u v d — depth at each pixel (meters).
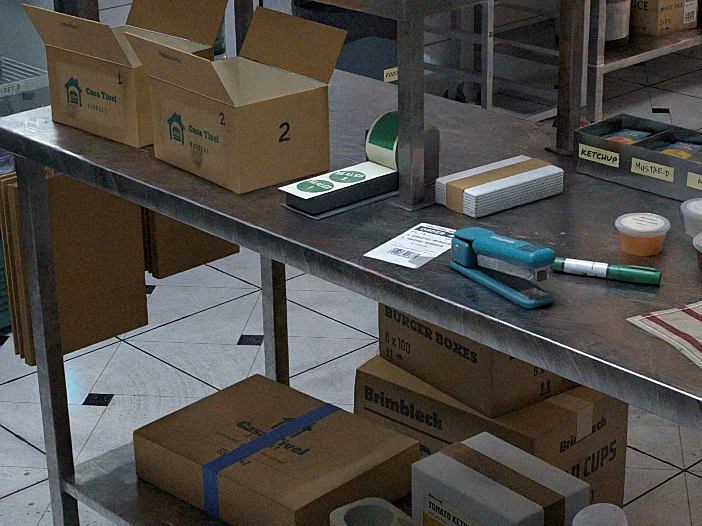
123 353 3.805
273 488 2.531
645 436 3.370
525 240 1.989
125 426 3.459
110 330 2.828
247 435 2.697
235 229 2.092
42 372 2.679
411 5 2.000
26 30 3.899
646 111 5.569
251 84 2.364
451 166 2.263
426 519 2.541
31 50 3.908
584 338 1.716
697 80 5.925
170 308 4.050
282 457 2.624
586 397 2.891
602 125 2.255
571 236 1.999
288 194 2.106
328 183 2.110
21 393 3.618
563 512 2.437
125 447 2.853
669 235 1.995
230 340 3.862
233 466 2.599
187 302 4.084
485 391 2.811
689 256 1.929
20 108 4.026
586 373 1.686
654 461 3.269
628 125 2.280
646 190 2.145
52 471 2.753
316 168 2.244
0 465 3.309
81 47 2.384
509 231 2.019
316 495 2.508
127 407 3.542
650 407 1.631
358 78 2.707
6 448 3.377
